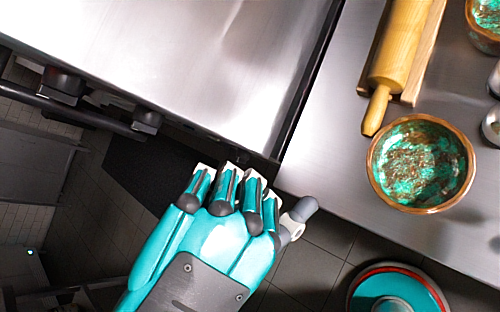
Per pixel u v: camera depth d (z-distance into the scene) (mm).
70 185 2889
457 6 349
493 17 317
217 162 1710
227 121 360
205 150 1797
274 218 122
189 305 88
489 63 313
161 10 235
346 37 439
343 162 395
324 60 453
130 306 89
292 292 1252
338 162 399
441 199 301
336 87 429
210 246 93
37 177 2409
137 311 86
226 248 96
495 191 281
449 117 326
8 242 2692
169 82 270
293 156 443
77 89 249
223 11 292
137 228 2009
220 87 329
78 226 2568
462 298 888
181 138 1961
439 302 834
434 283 889
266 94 409
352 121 402
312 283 1212
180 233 94
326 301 1155
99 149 2661
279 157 506
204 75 303
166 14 240
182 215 95
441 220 305
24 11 159
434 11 346
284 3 371
